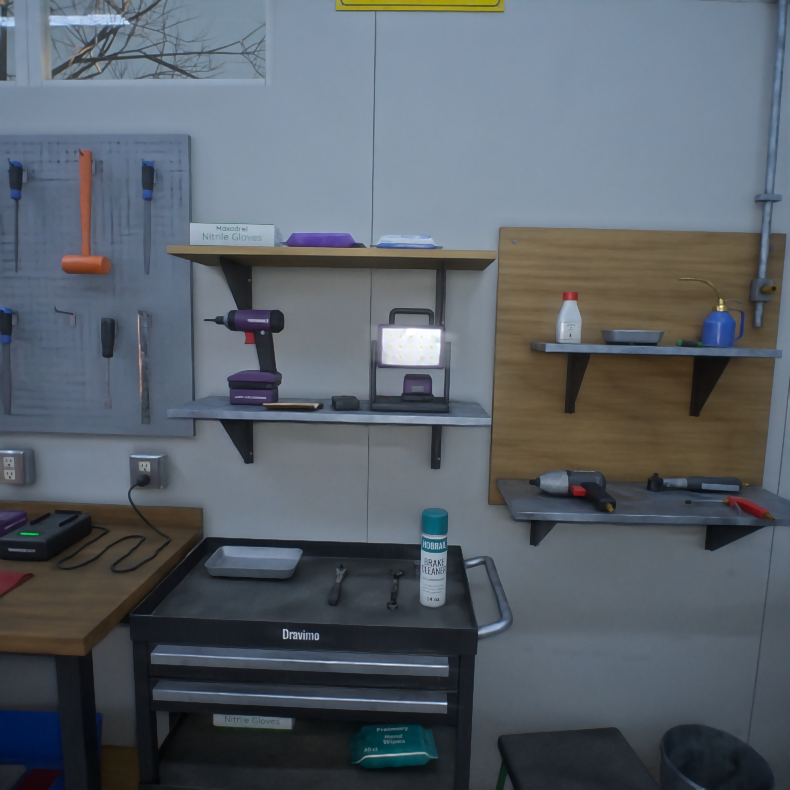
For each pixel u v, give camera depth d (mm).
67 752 1134
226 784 1285
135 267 1579
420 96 1521
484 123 1525
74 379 1623
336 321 1600
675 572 1656
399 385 1616
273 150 1550
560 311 1472
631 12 1479
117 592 1246
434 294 1583
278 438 1646
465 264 1436
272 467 1656
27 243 1601
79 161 1504
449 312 1588
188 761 1351
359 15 1501
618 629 1682
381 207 1559
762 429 1580
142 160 1480
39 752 1641
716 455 1592
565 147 1525
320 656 1172
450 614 1324
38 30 1578
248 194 1566
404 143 1537
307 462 1651
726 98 1497
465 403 1593
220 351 1621
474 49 1503
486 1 1484
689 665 1689
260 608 1331
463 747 1206
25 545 1386
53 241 1578
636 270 1539
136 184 1552
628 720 1716
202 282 1599
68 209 1566
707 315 1547
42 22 1587
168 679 1207
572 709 1718
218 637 1189
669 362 1566
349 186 1555
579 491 1396
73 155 1548
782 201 1523
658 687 1701
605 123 1515
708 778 1640
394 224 1564
